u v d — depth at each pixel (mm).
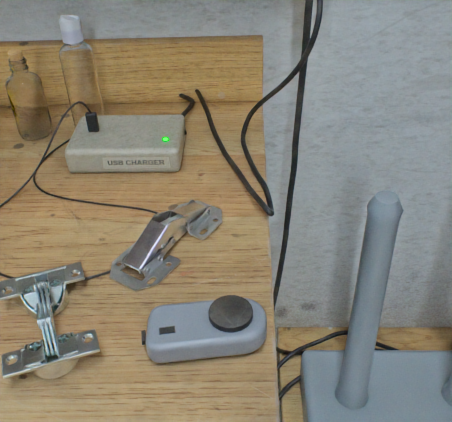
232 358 401
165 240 478
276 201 831
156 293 454
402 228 854
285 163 790
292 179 631
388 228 591
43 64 692
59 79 704
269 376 388
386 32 671
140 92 711
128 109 710
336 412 780
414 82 709
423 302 952
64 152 633
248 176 581
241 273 469
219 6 659
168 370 395
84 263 486
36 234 520
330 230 862
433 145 764
